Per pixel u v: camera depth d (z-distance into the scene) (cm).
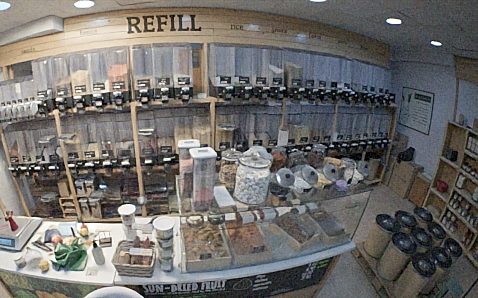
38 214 269.4
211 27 225.3
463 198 108.3
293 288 129.7
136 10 213.3
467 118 104.6
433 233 104.2
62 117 265.7
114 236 148.2
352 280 149.7
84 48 223.1
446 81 145.0
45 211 274.1
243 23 225.2
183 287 121.4
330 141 254.6
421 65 202.6
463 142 116.8
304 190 102.4
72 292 121.4
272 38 232.4
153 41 227.2
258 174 99.6
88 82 209.9
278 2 181.5
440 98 168.1
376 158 283.3
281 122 241.9
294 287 129.3
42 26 194.8
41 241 137.3
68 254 118.4
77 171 234.8
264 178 95.7
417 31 123.8
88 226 159.1
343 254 186.0
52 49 219.3
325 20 212.3
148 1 195.4
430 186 182.8
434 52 151.7
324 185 102.2
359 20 175.8
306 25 227.0
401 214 152.6
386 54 241.4
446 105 154.8
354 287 141.1
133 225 127.4
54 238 132.8
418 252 104.6
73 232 144.1
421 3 67.0
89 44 222.1
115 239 145.1
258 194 98.0
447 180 154.2
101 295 98.3
